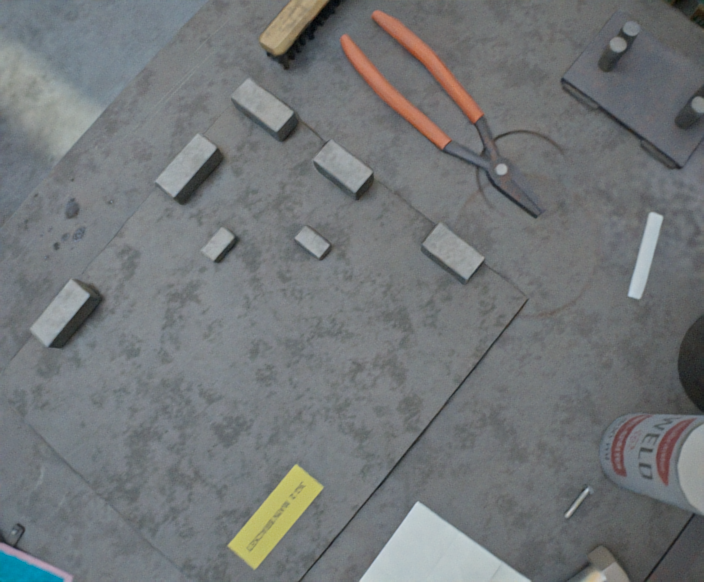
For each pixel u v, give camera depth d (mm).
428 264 537
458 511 512
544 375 527
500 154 561
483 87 573
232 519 508
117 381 531
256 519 507
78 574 514
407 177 561
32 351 539
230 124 566
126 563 515
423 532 509
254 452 517
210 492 513
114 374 532
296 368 527
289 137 562
